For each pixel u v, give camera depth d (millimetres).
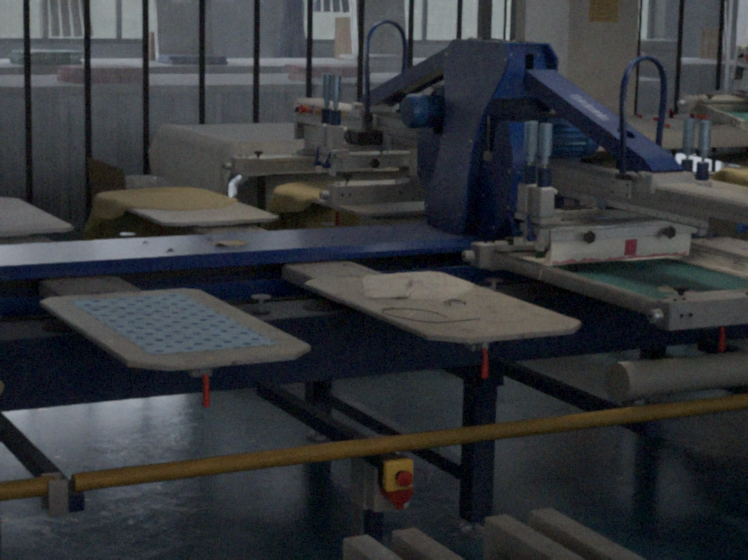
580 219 5185
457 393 6923
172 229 6758
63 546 4971
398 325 4194
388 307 4378
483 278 5500
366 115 6175
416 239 5409
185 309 4288
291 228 6982
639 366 4307
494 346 4958
